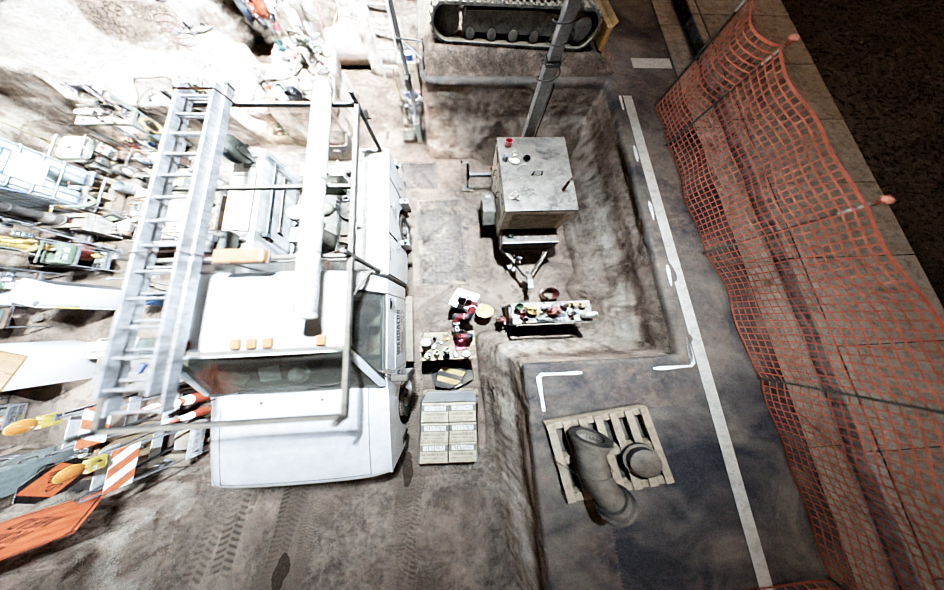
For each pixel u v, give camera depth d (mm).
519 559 2887
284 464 2282
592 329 3897
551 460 2387
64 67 3583
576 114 4070
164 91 2144
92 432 1605
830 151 1924
